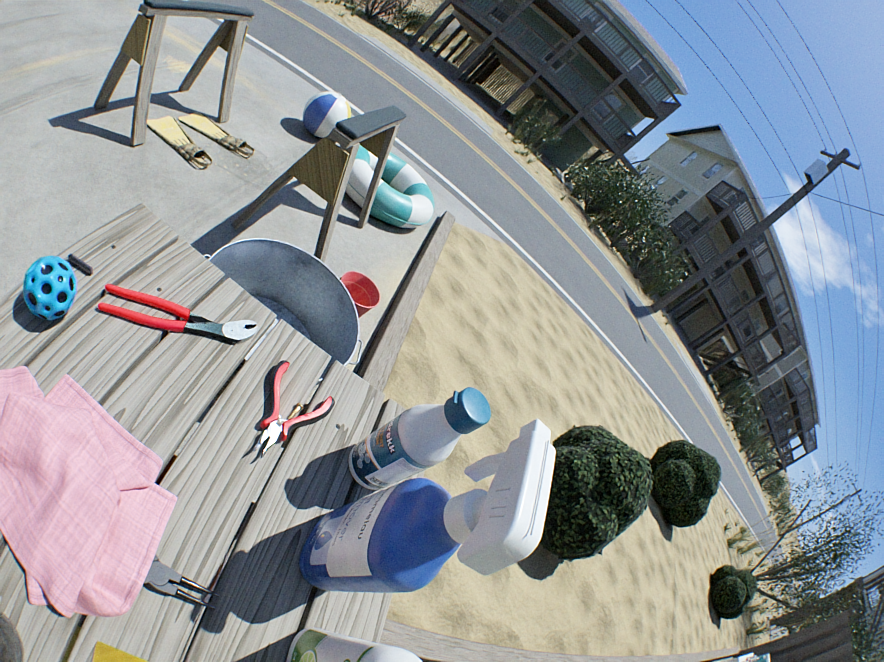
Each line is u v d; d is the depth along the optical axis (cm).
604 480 153.2
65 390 22.6
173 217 128.1
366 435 45.5
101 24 138.8
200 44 217.6
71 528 15.7
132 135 121.9
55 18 101.7
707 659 192.5
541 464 19.9
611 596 177.0
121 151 119.9
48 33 95.3
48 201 83.7
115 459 22.5
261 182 179.1
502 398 216.8
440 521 21.3
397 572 20.6
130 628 16.2
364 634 29.5
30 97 81.9
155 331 33.0
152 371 30.7
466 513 19.8
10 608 8.8
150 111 144.0
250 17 140.8
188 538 24.9
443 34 2188.6
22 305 21.5
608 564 193.5
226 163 167.5
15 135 73.4
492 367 228.2
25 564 11.5
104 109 119.7
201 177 150.1
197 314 37.9
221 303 41.0
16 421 15.7
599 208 1169.1
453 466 161.0
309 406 42.4
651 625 184.8
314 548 29.0
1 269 62.1
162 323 33.1
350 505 31.2
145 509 22.9
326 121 227.7
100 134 113.3
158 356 32.0
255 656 21.8
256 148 192.2
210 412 33.4
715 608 269.8
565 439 192.5
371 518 24.9
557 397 266.1
